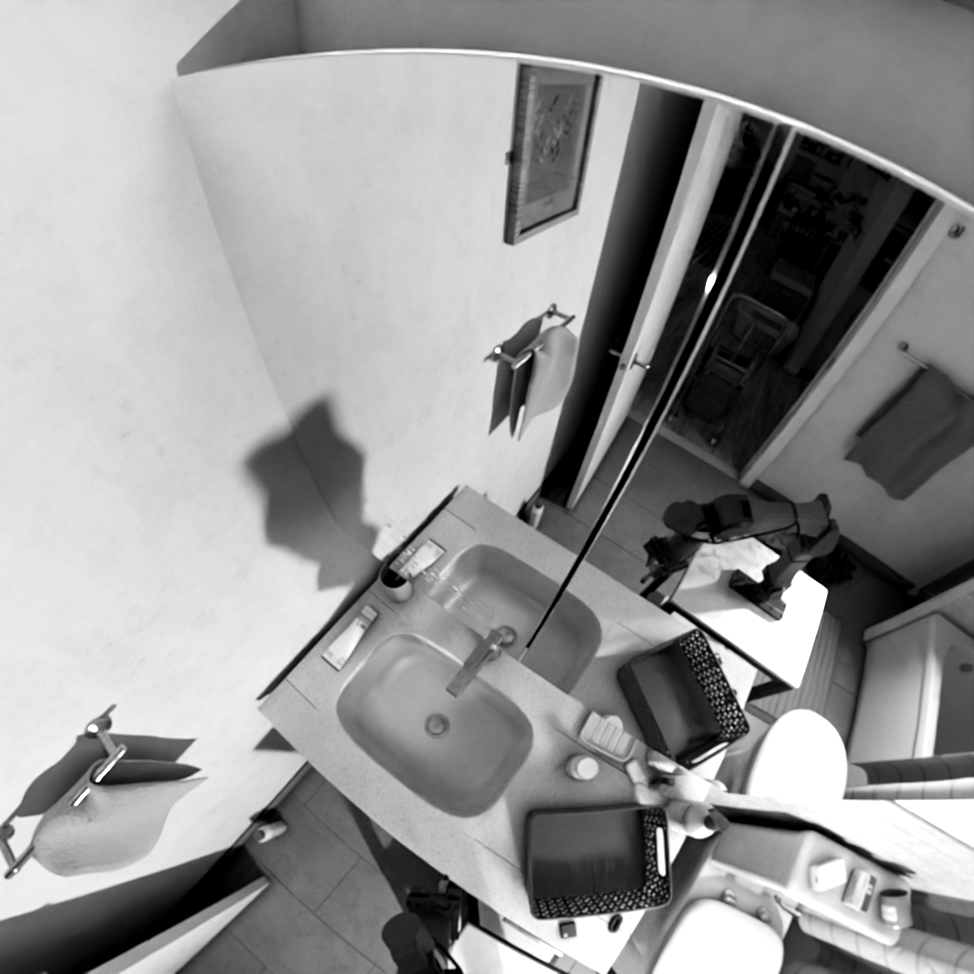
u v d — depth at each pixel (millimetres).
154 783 502
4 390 223
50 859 332
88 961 610
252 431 495
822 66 124
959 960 450
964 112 99
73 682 388
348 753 785
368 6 210
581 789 775
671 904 983
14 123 144
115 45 161
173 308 324
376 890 1179
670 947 813
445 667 1040
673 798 756
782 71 136
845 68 119
